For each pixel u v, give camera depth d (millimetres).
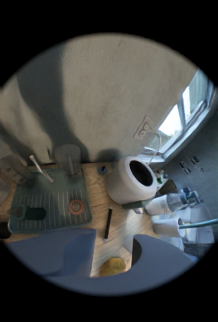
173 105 148
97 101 115
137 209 148
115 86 92
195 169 857
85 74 57
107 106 132
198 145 744
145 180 174
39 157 163
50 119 102
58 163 228
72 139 177
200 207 531
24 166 135
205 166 625
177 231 79
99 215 156
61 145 175
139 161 179
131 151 351
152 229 156
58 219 104
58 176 179
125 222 161
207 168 580
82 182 203
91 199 182
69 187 174
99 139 217
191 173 952
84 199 169
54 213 109
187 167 1047
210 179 498
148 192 107
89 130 176
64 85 61
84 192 183
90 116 142
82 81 67
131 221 167
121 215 175
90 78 67
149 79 76
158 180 870
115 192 150
